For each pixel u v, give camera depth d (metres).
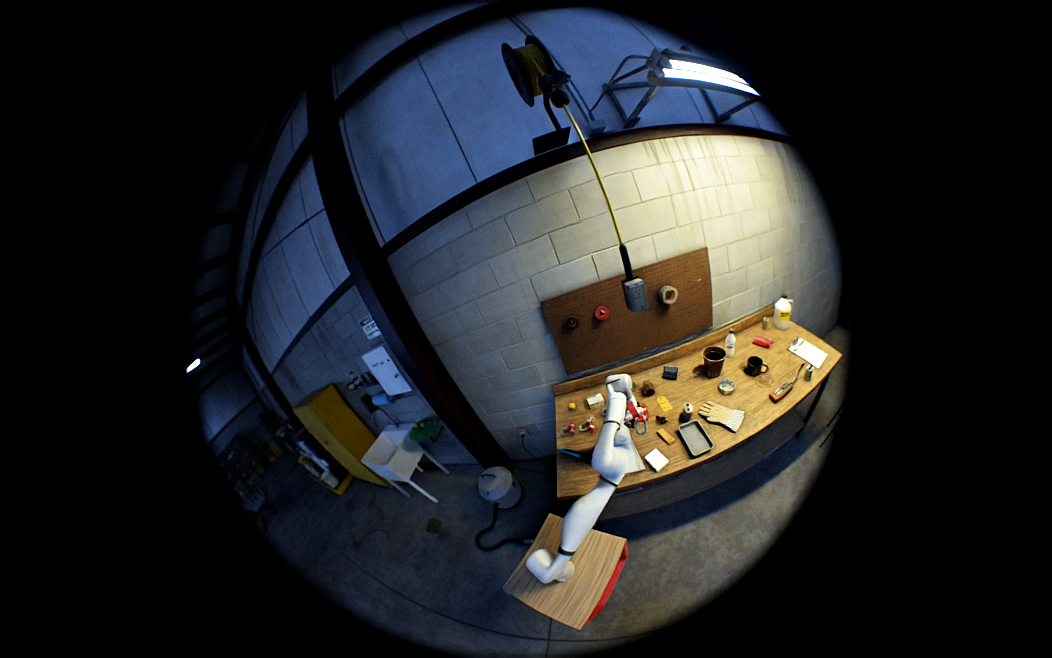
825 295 0.680
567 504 1.393
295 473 2.766
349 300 1.447
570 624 0.248
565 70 0.712
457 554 1.167
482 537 1.303
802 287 0.798
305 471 2.801
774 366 0.689
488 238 1.138
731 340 0.934
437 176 1.136
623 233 1.025
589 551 0.533
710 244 0.938
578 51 0.591
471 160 1.075
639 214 0.963
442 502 1.765
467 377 1.596
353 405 2.121
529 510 1.456
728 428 0.652
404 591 0.762
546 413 1.657
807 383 0.430
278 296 1.782
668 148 0.751
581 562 0.499
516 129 0.949
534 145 0.782
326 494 2.072
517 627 0.482
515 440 1.869
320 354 1.831
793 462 0.495
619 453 0.515
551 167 0.927
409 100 0.852
